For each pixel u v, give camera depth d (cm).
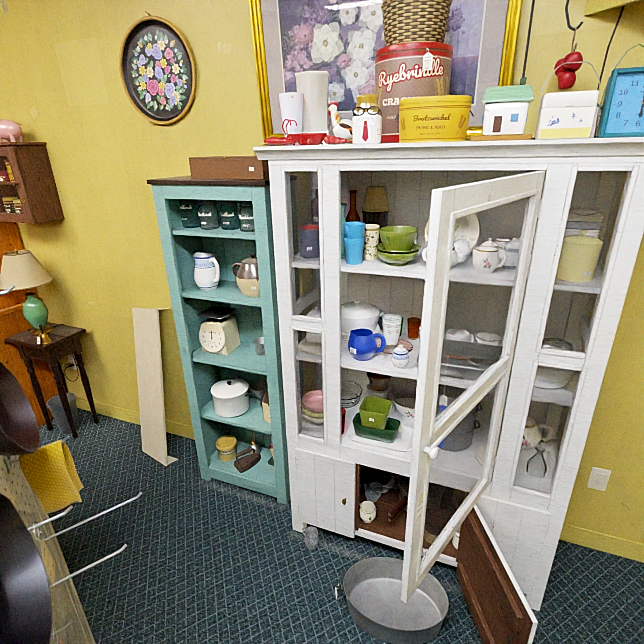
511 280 131.5
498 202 93.9
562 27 134.8
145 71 194.4
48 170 236.8
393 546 190.1
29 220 233.9
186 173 206.8
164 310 246.9
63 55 208.2
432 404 95.3
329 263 149.9
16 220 237.9
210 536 209.2
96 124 216.1
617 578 184.9
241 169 166.9
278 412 203.6
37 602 49.0
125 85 199.4
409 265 150.3
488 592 147.0
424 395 90.7
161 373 244.7
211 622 171.3
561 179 114.7
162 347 259.2
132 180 220.7
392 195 171.4
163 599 180.5
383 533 193.5
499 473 155.7
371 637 164.8
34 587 50.1
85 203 239.0
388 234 143.8
